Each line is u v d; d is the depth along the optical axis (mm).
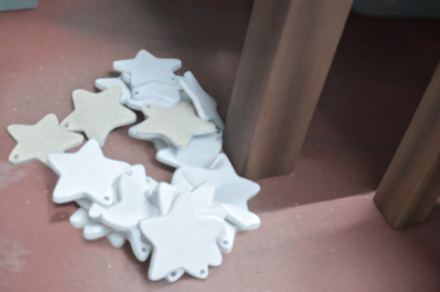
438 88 491
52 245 492
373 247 556
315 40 488
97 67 688
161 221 468
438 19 963
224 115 663
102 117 600
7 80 642
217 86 701
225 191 543
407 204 552
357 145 666
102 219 480
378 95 750
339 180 617
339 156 646
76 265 482
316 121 685
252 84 534
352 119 701
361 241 559
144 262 498
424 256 558
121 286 476
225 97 688
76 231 508
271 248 534
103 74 680
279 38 477
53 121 598
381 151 666
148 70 648
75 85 656
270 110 528
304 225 562
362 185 618
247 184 561
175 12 812
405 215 564
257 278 506
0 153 559
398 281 529
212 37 780
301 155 636
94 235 497
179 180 530
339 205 590
